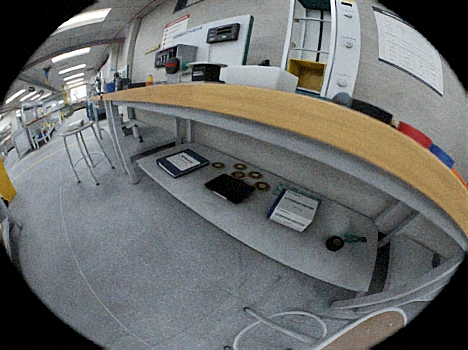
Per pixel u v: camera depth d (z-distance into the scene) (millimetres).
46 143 1674
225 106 172
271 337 269
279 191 921
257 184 954
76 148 1545
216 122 259
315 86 489
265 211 774
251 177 1012
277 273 638
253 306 460
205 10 536
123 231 727
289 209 649
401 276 296
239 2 392
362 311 260
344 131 110
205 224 895
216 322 360
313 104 115
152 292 449
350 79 297
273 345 211
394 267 378
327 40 316
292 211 639
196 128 1394
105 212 807
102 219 751
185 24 721
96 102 1069
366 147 103
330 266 486
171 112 322
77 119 3553
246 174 1049
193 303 446
